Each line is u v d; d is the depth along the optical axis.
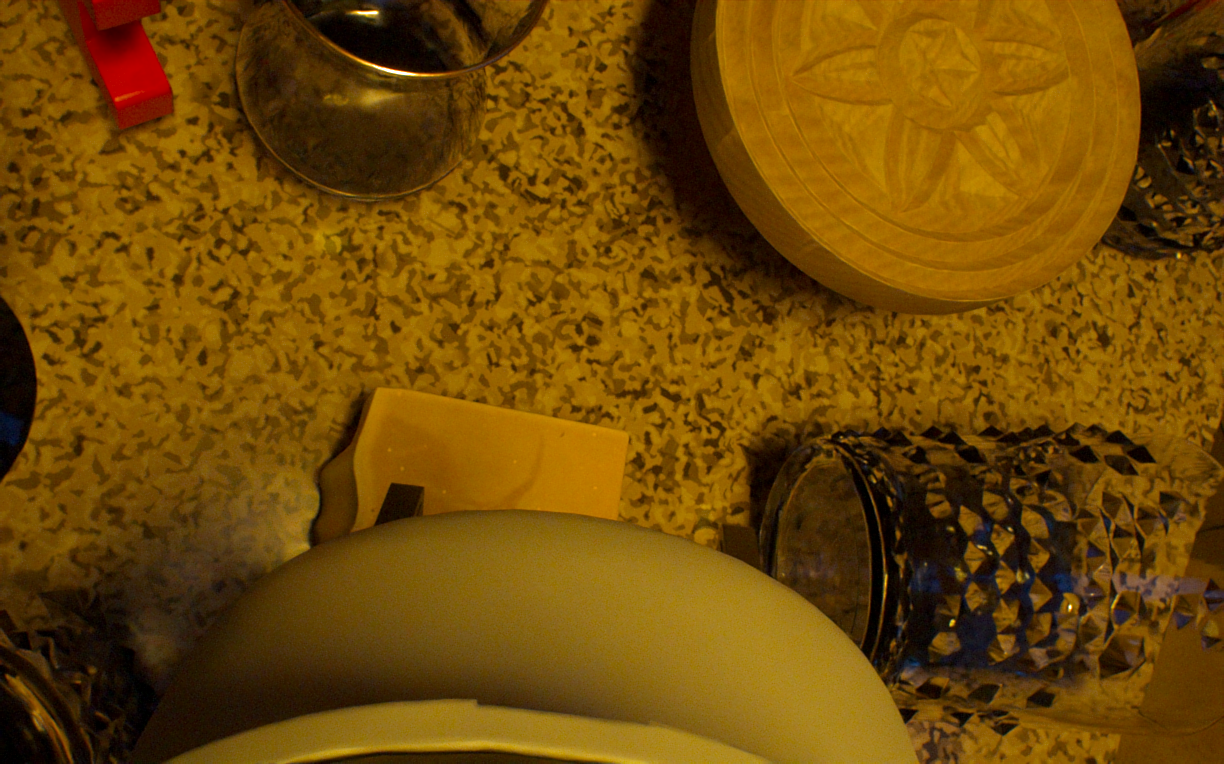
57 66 0.300
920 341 0.363
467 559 0.109
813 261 0.291
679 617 0.104
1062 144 0.309
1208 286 0.401
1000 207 0.300
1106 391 0.381
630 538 0.116
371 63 0.232
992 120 0.305
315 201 0.314
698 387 0.339
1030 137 0.306
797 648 0.109
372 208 0.318
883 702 0.114
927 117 0.300
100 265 0.295
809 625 0.114
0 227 0.290
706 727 0.092
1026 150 0.307
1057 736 0.356
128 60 0.277
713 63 0.285
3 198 0.291
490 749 0.067
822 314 0.355
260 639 0.104
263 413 0.302
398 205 0.321
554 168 0.336
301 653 0.099
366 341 0.312
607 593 0.105
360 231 0.316
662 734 0.070
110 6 0.237
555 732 0.068
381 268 0.317
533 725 0.069
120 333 0.294
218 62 0.312
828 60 0.292
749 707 0.096
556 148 0.337
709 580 0.112
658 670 0.097
